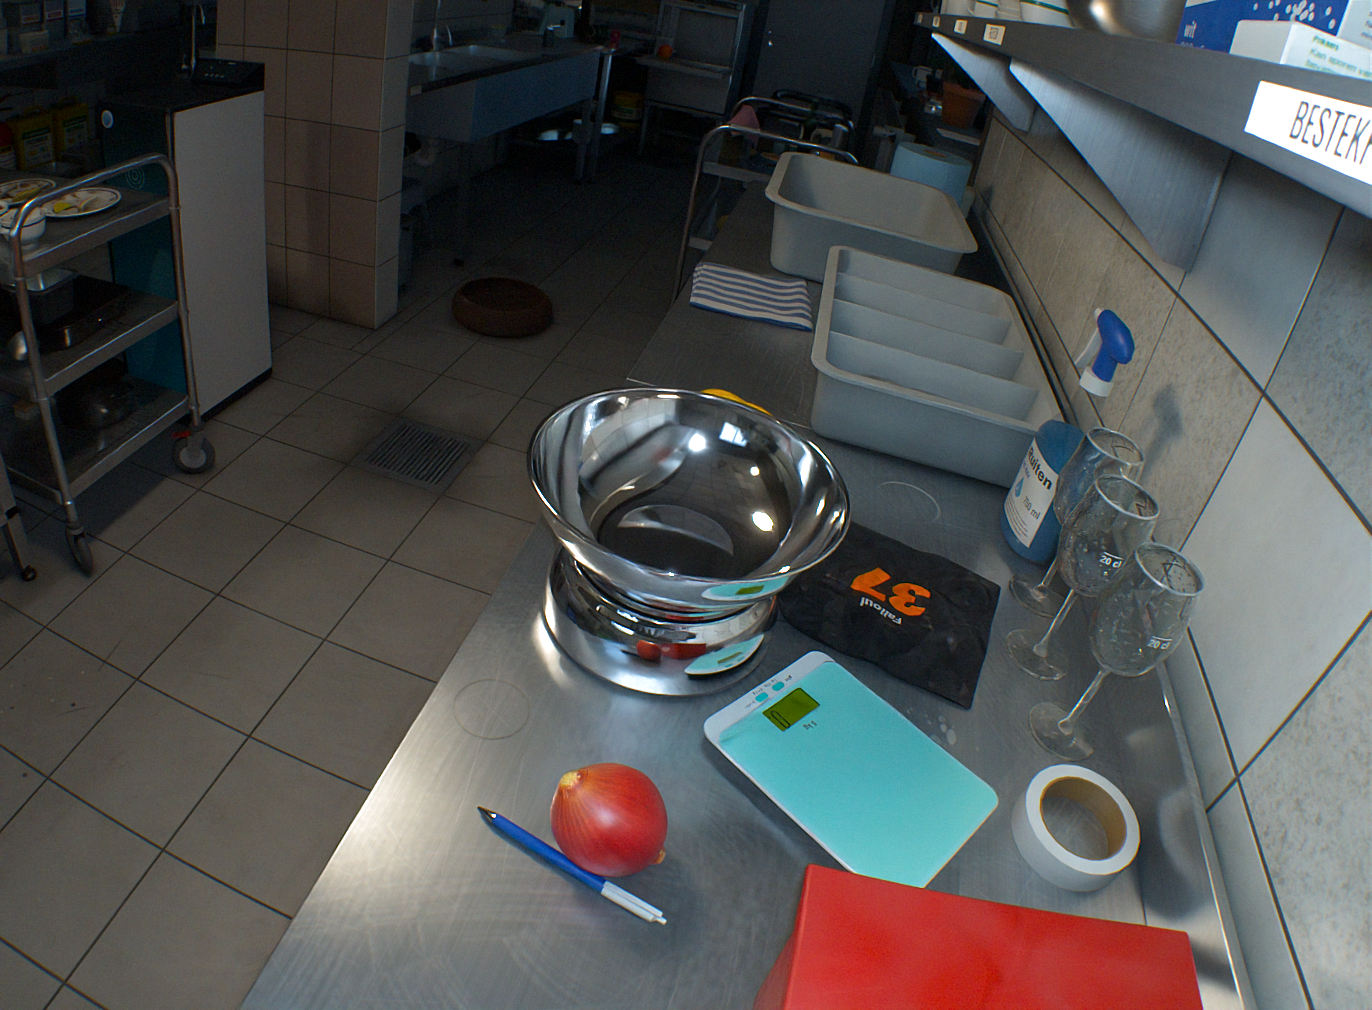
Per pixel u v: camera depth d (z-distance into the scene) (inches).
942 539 33.60
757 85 232.49
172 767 54.11
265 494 83.27
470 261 146.30
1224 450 24.63
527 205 179.36
